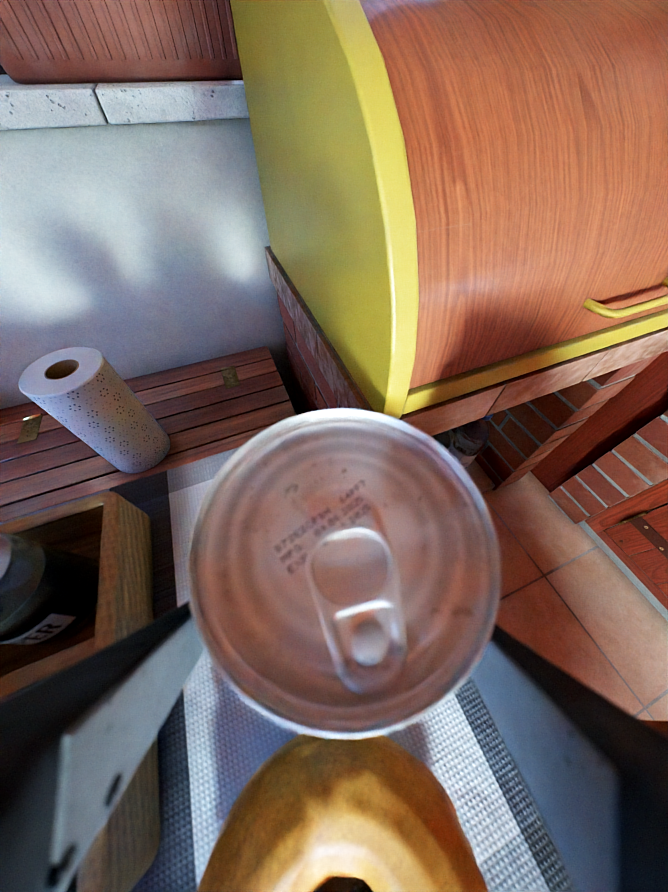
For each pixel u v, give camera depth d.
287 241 0.490
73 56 0.416
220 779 0.130
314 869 0.098
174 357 0.762
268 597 0.076
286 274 0.574
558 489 0.998
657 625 0.822
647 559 0.824
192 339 0.745
